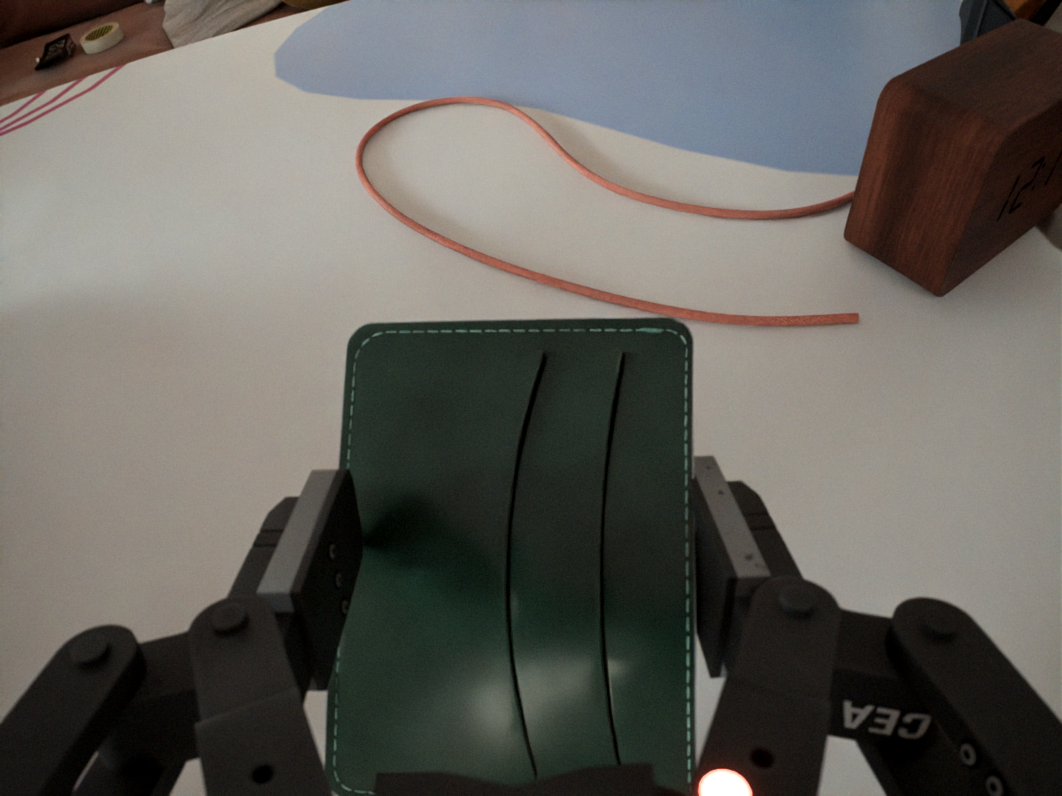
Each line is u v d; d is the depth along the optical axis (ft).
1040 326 0.750
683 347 0.456
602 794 0.235
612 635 0.395
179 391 0.840
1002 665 0.265
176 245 1.046
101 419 0.826
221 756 0.226
